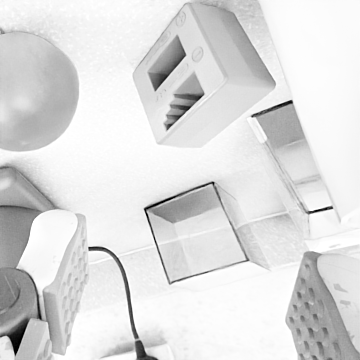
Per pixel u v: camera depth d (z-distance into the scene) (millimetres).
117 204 400
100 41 204
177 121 190
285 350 464
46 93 165
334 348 72
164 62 211
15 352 80
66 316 89
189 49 187
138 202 405
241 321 489
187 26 189
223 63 170
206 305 509
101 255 547
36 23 187
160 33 208
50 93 166
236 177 391
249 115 295
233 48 179
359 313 75
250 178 399
